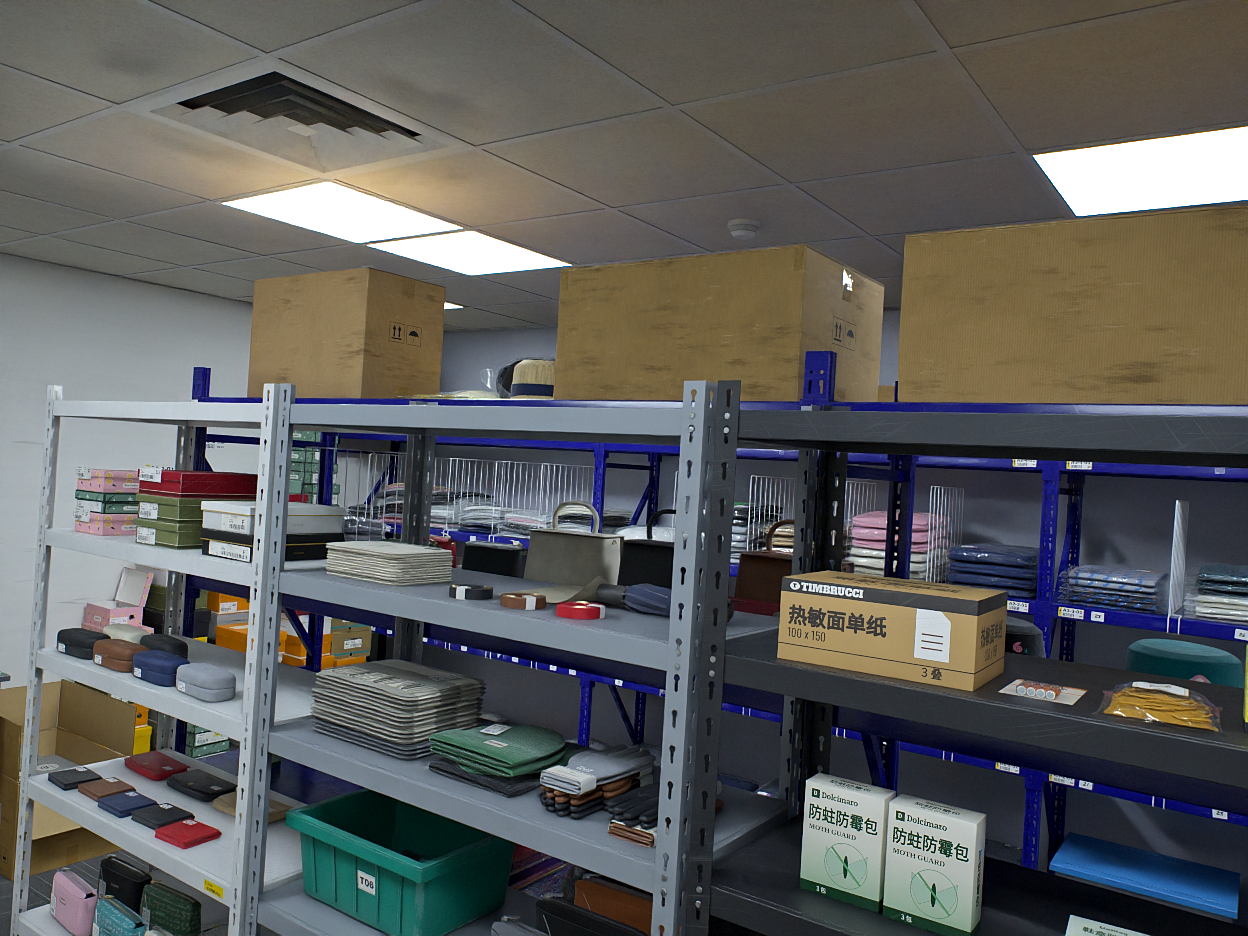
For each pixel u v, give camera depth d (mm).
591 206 2921
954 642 1177
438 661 5852
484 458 5705
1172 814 3578
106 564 4686
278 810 2323
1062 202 2581
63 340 4479
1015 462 3423
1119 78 1814
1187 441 1005
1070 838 3582
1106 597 3278
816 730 1650
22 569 4377
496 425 1579
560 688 5293
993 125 2084
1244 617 3024
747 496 4672
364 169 2665
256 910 1892
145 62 2021
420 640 2226
